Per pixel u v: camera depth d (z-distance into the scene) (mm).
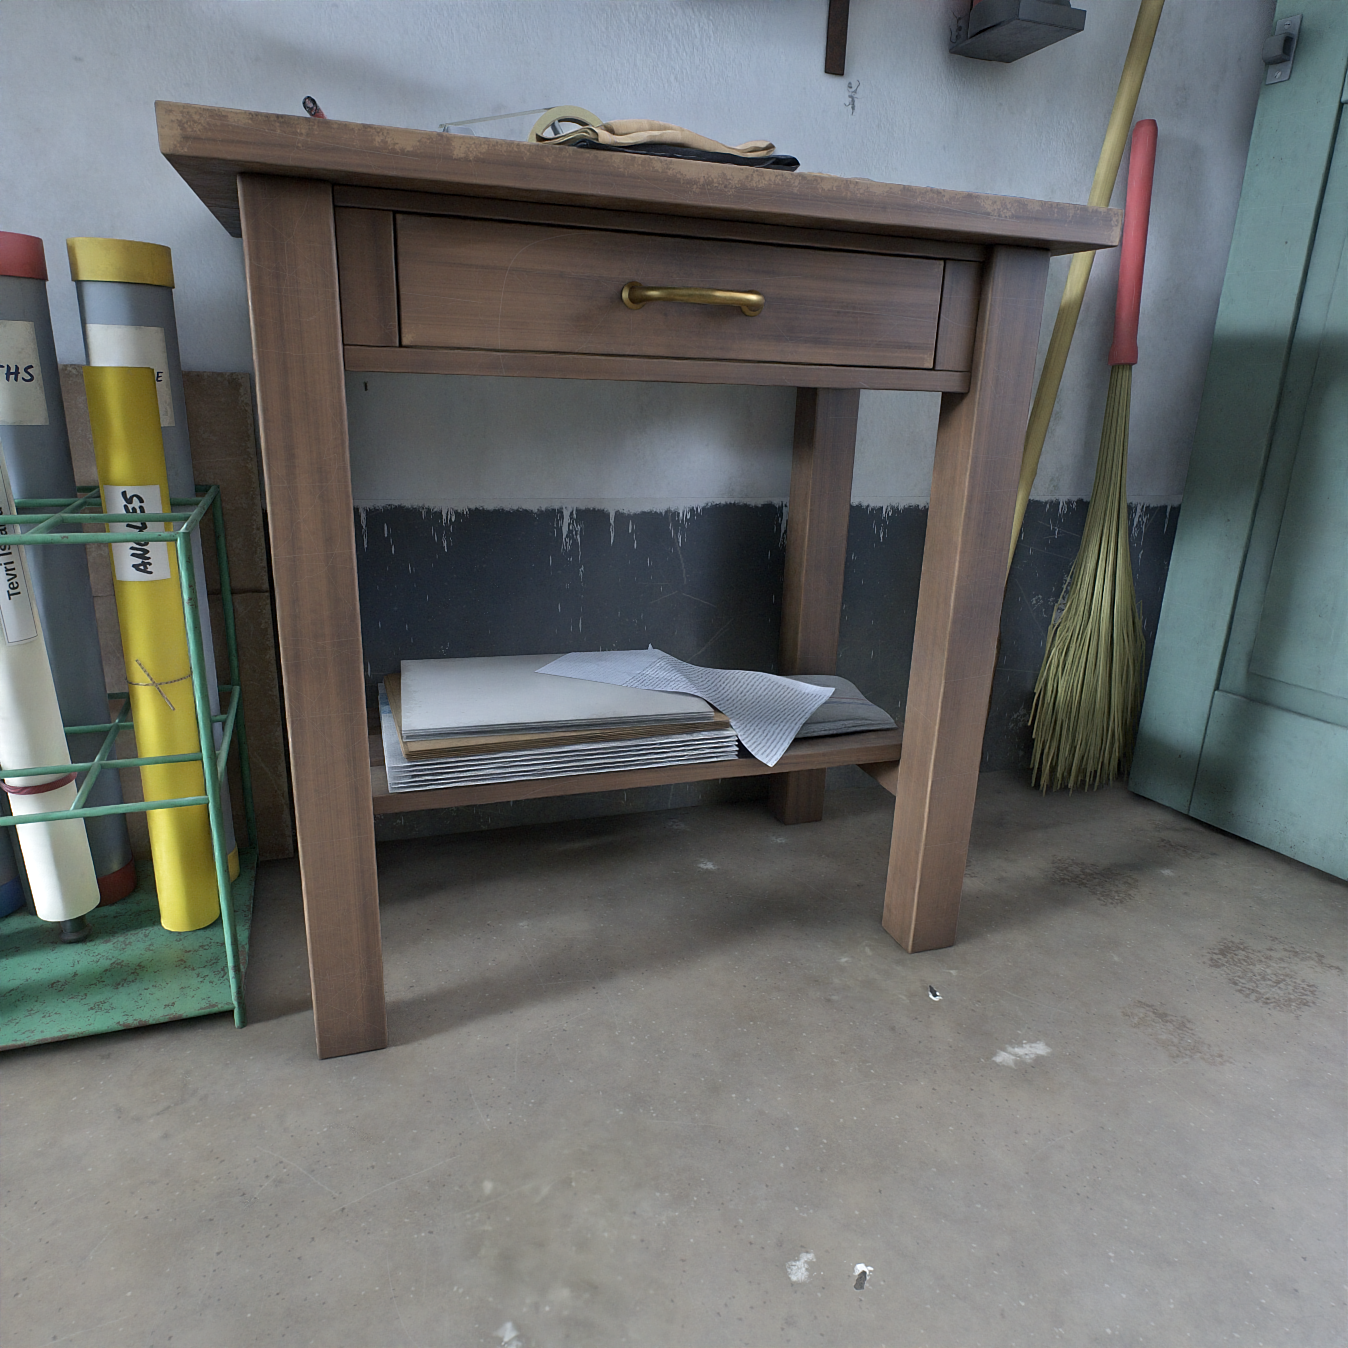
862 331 823
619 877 1176
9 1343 597
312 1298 633
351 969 830
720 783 1382
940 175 1222
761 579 1307
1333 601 1185
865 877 1197
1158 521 1500
